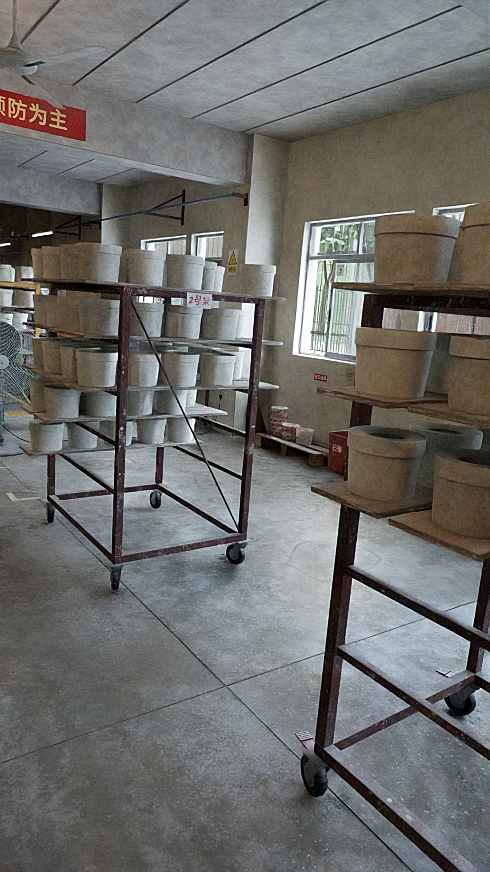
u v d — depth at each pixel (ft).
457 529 4.054
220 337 10.607
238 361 11.859
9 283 20.376
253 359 10.739
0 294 20.570
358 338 4.577
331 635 5.725
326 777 6.038
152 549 10.364
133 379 9.897
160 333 10.028
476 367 3.866
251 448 11.072
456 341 3.979
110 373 9.575
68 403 10.941
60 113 17.635
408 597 5.012
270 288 10.952
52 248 10.308
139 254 9.468
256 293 10.840
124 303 9.146
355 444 4.708
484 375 3.844
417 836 5.030
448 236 4.311
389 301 4.966
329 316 21.087
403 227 4.275
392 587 5.176
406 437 4.850
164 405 12.196
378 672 5.341
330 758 5.838
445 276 4.438
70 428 12.125
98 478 10.446
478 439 5.052
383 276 4.462
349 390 4.699
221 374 10.732
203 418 12.310
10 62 10.957
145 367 9.860
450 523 4.083
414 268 4.324
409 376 4.448
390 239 4.367
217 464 11.976
